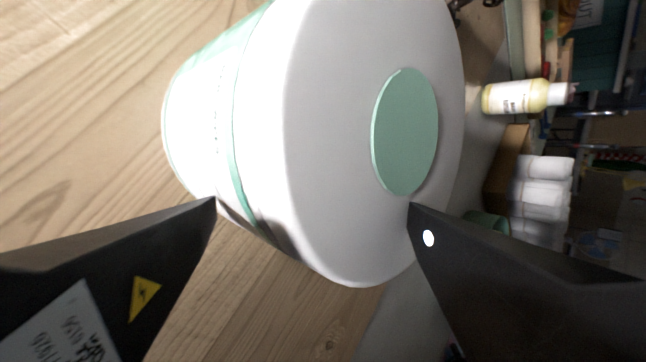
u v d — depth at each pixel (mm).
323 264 71
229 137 71
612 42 1841
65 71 109
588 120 2990
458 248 69
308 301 226
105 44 116
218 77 79
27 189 106
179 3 133
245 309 184
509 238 63
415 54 88
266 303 195
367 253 84
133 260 59
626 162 4351
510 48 535
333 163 68
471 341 65
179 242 74
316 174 65
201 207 85
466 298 66
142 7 123
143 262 62
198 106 89
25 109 103
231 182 78
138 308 61
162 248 68
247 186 71
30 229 108
